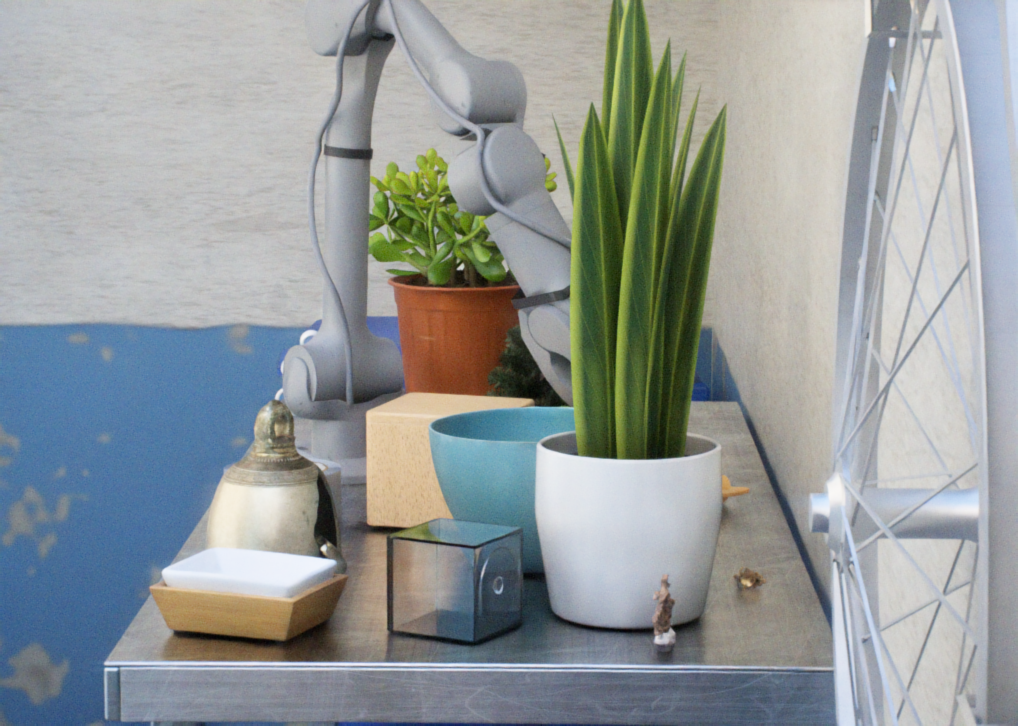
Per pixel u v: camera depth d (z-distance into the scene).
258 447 2.160
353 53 2.529
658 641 1.935
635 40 1.968
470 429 2.279
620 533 1.977
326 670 1.909
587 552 1.990
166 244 3.799
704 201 2.027
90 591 3.878
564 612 2.025
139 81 3.765
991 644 0.921
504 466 2.129
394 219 2.884
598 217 1.977
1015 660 0.923
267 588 1.953
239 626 1.970
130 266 3.805
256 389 3.828
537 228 2.331
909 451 1.657
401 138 3.769
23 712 3.907
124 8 3.751
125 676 1.913
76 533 3.865
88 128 3.777
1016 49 0.871
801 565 2.228
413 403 2.398
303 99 3.764
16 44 3.762
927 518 1.160
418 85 3.758
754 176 3.007
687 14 3.735
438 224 2.889
